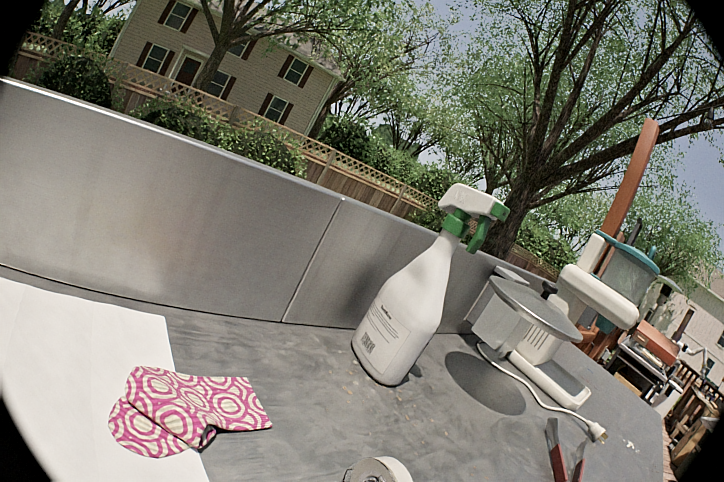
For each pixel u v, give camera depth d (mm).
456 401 471
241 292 399
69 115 210
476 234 392
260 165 347
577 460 405
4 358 145
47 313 218
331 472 258
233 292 392
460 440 381
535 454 403
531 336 718
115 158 255
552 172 6453
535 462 383
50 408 149
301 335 452
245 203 352
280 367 368
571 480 355
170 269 335
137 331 286
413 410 407
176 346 305
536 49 8012
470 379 561
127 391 201
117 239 287
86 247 269
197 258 348
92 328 248
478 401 497
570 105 6362
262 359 365
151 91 4792
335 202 413
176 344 308
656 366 2335
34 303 214
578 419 575
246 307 412
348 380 408
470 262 632
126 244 295
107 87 3973
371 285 514
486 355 702
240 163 330
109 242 283
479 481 314
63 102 201
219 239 354
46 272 248
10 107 166
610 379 1005
